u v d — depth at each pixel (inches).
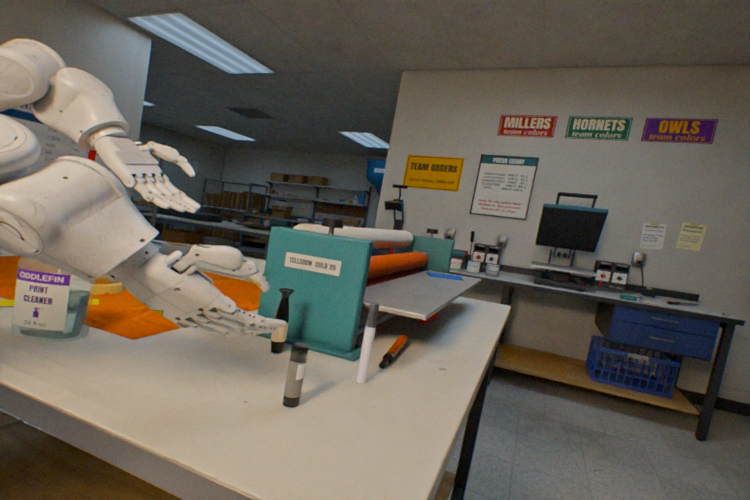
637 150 117.15
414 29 111.52
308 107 210.11
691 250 112.66
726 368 110.07
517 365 108.41
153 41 144.97
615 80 119.00
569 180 123.83
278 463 14.97
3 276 36.74
